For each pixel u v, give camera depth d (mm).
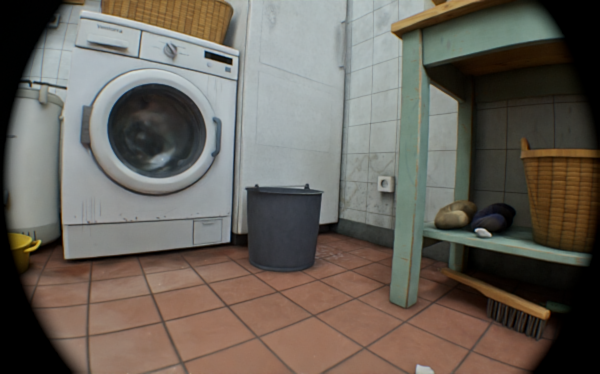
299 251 864
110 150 788
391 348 476
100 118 761
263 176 1135
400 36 664
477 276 848
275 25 1128
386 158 1231
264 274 830
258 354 449
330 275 846
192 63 970
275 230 840
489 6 486
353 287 760
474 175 896
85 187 779
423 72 621
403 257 643
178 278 754
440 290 742
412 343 490
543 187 471
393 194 1199
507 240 550
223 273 819
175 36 919
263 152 1128
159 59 894
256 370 407
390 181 1172
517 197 815
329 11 1329
